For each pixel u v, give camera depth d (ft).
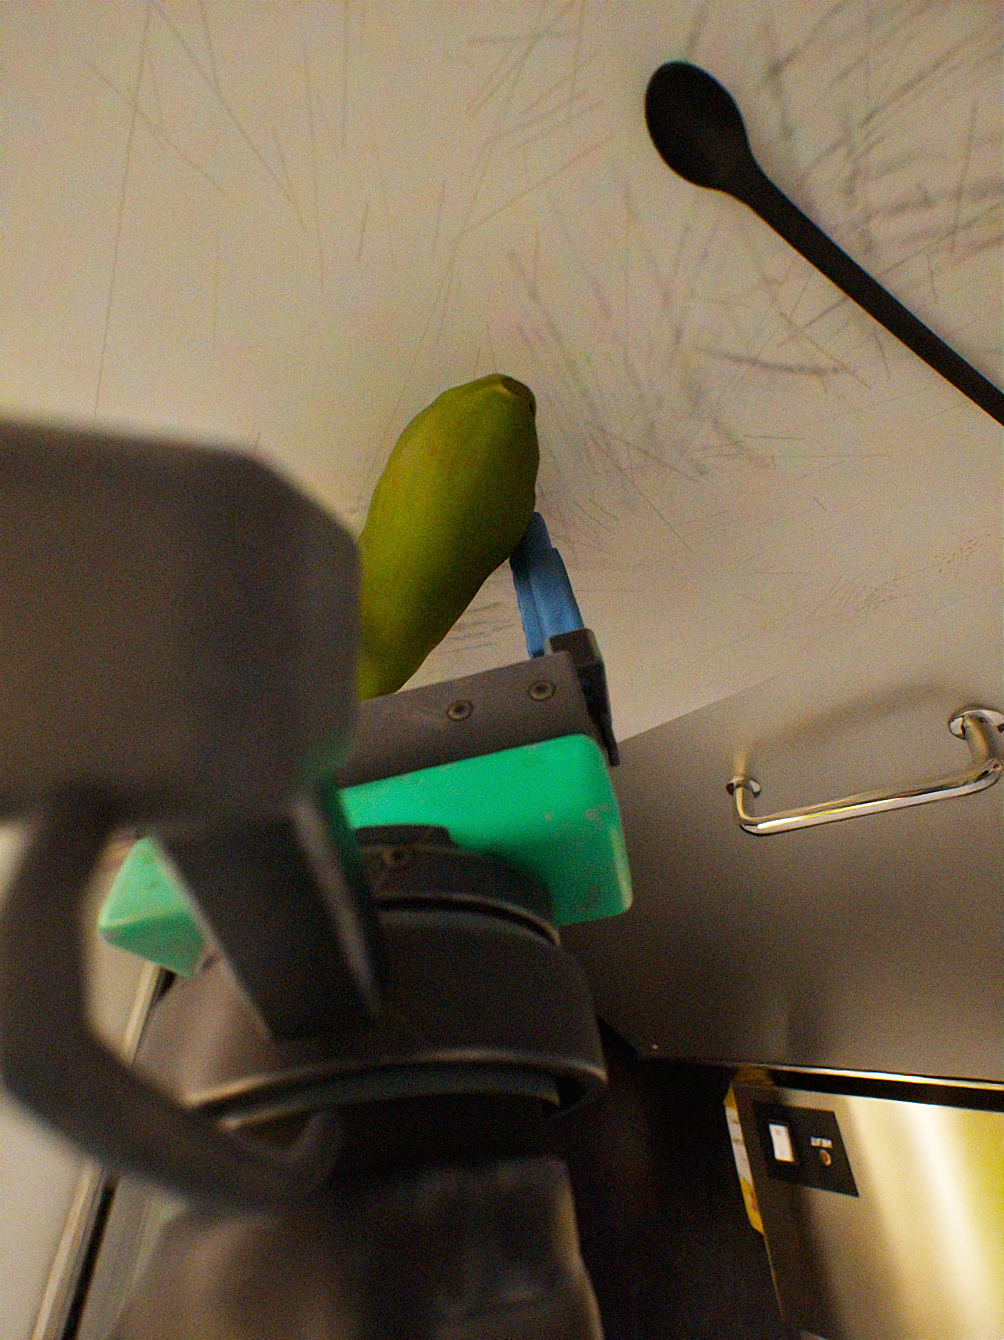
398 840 0.236
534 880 0.257
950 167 0.335
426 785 0.267
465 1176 0.173
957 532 0.581
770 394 0.441
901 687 0.787
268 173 0.324
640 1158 1.938
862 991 1.260
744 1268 2.059
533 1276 0.171
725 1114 2.304
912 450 0.493
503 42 0.286
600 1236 1.732
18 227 0.345
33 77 0.294
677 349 0.408
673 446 0.475
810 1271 1.489
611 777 1.103
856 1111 1.499
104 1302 2.204
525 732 0.278
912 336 0.395
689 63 0.294
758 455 0.487
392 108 0.303
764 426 0.464
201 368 0.412
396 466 0.367
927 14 0.286
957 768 0.838
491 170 0.324
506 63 0.291
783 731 0.896
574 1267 0.190
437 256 0.356
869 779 0.900
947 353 0.408
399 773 0.280
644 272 0.367
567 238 0.350
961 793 0.725
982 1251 1.285
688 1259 1.914
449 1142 0.183
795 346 0.412
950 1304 1.300
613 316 0.387
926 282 0.383
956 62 0.300
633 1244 1.797
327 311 0.380
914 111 0.314
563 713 0.280
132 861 0.281
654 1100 2.079
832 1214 1.484
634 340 0.401
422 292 0.372
